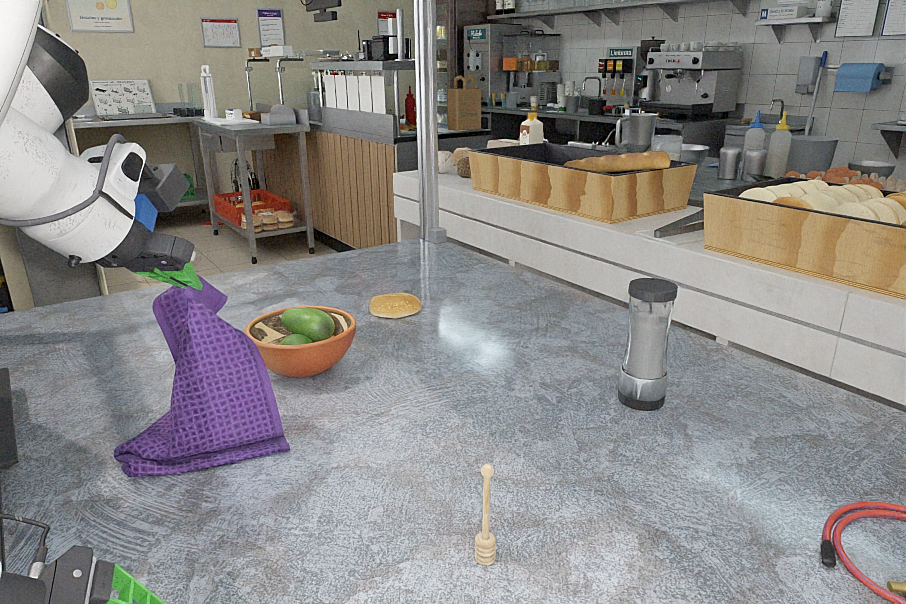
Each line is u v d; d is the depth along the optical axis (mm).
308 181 4429
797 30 4187
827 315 1239
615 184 1666
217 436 781
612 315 1240
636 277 1615
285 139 4929
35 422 883
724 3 4555
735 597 587
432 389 964
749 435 840
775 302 1322
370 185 3904
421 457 798
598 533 668
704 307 1467
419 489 738
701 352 1080
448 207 2260
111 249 621
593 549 646
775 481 748
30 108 587
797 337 1298
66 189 565
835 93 4075
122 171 633
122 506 713
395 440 835
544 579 609
